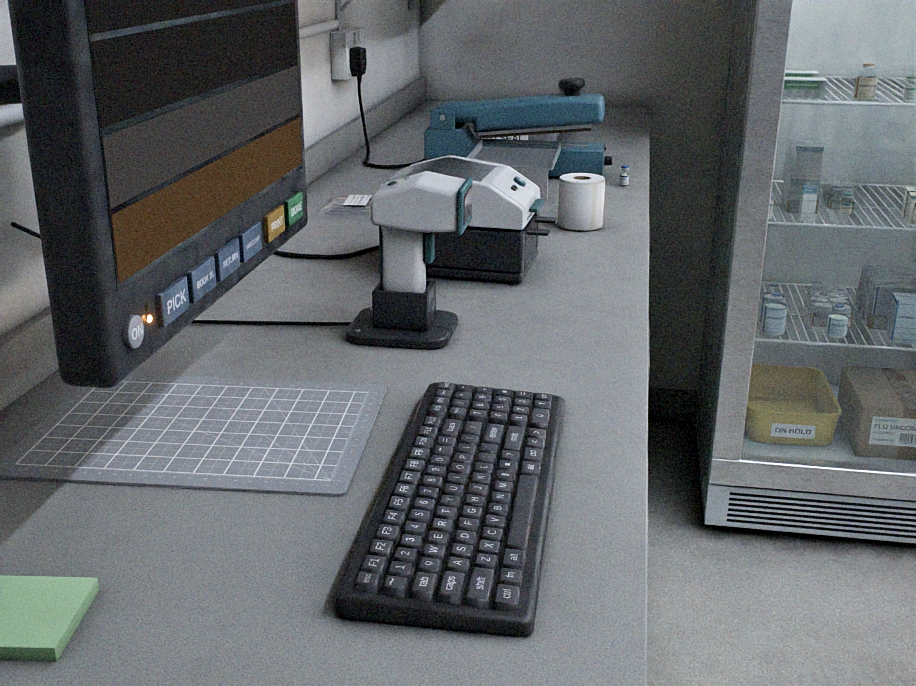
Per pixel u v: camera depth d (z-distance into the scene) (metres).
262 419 0.968
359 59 2.029
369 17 2.282
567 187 1.582
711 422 2.462
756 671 2.031
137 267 0.689
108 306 0.657
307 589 0.722
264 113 0.903
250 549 0.769
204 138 0.782
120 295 0.670
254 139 0.885
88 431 0.944
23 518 0.808
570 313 1.251
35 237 1.058
